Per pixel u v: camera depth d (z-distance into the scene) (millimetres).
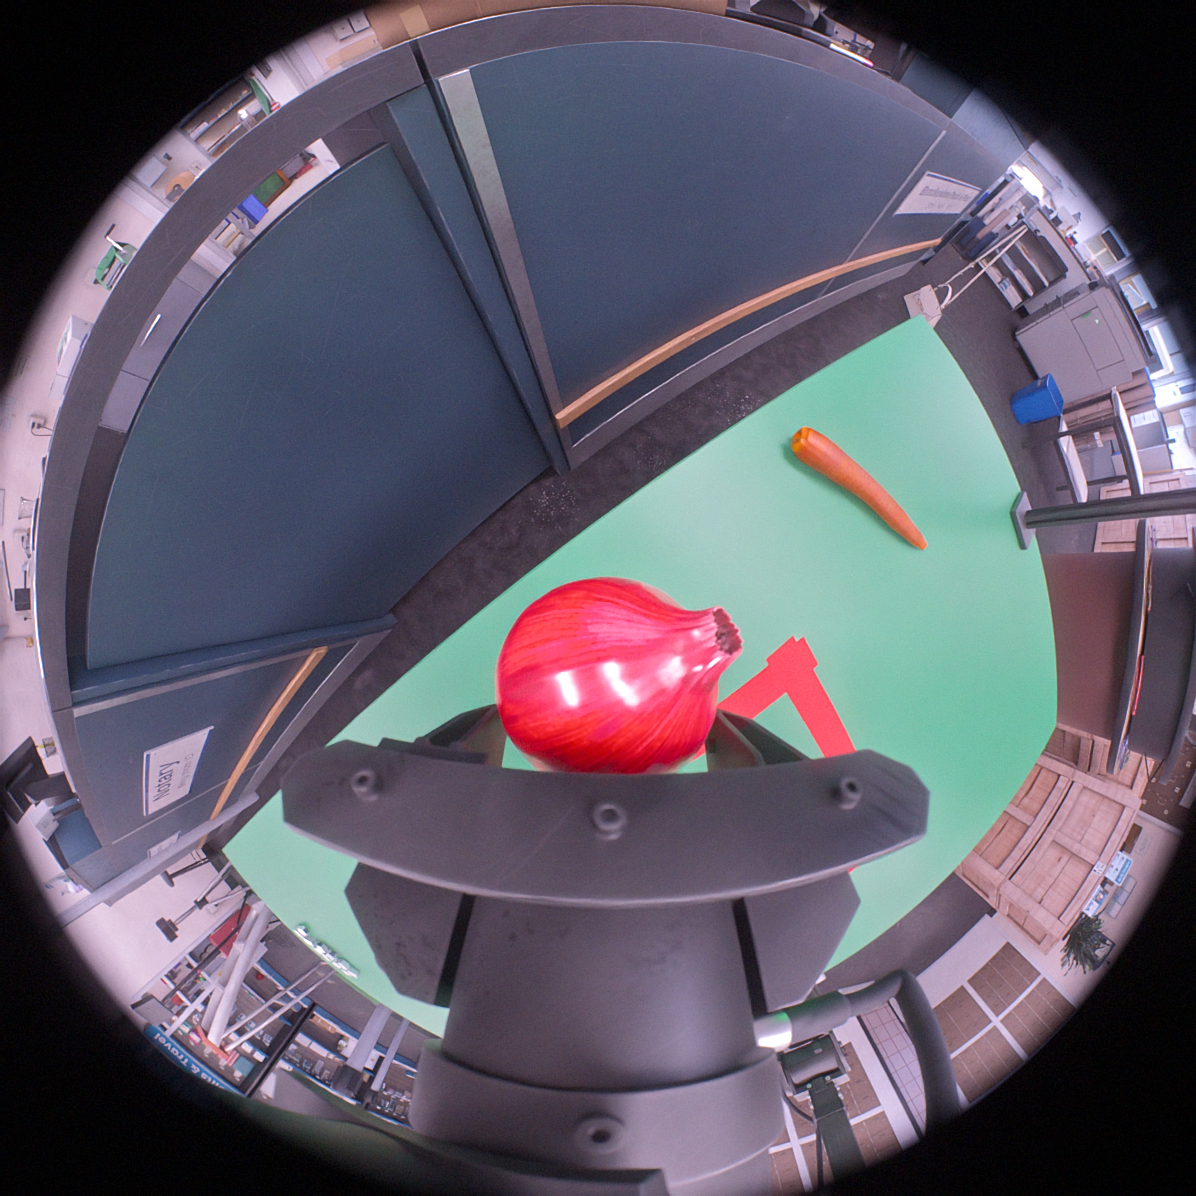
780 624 243
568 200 187
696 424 920
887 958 1014
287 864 275
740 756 83
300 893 278
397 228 146
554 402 546
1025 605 232
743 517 240
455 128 73
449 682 252
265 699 581
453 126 71
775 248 395
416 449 448
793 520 239
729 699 246
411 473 489
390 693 254
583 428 732
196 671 308
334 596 596
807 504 238
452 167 108
